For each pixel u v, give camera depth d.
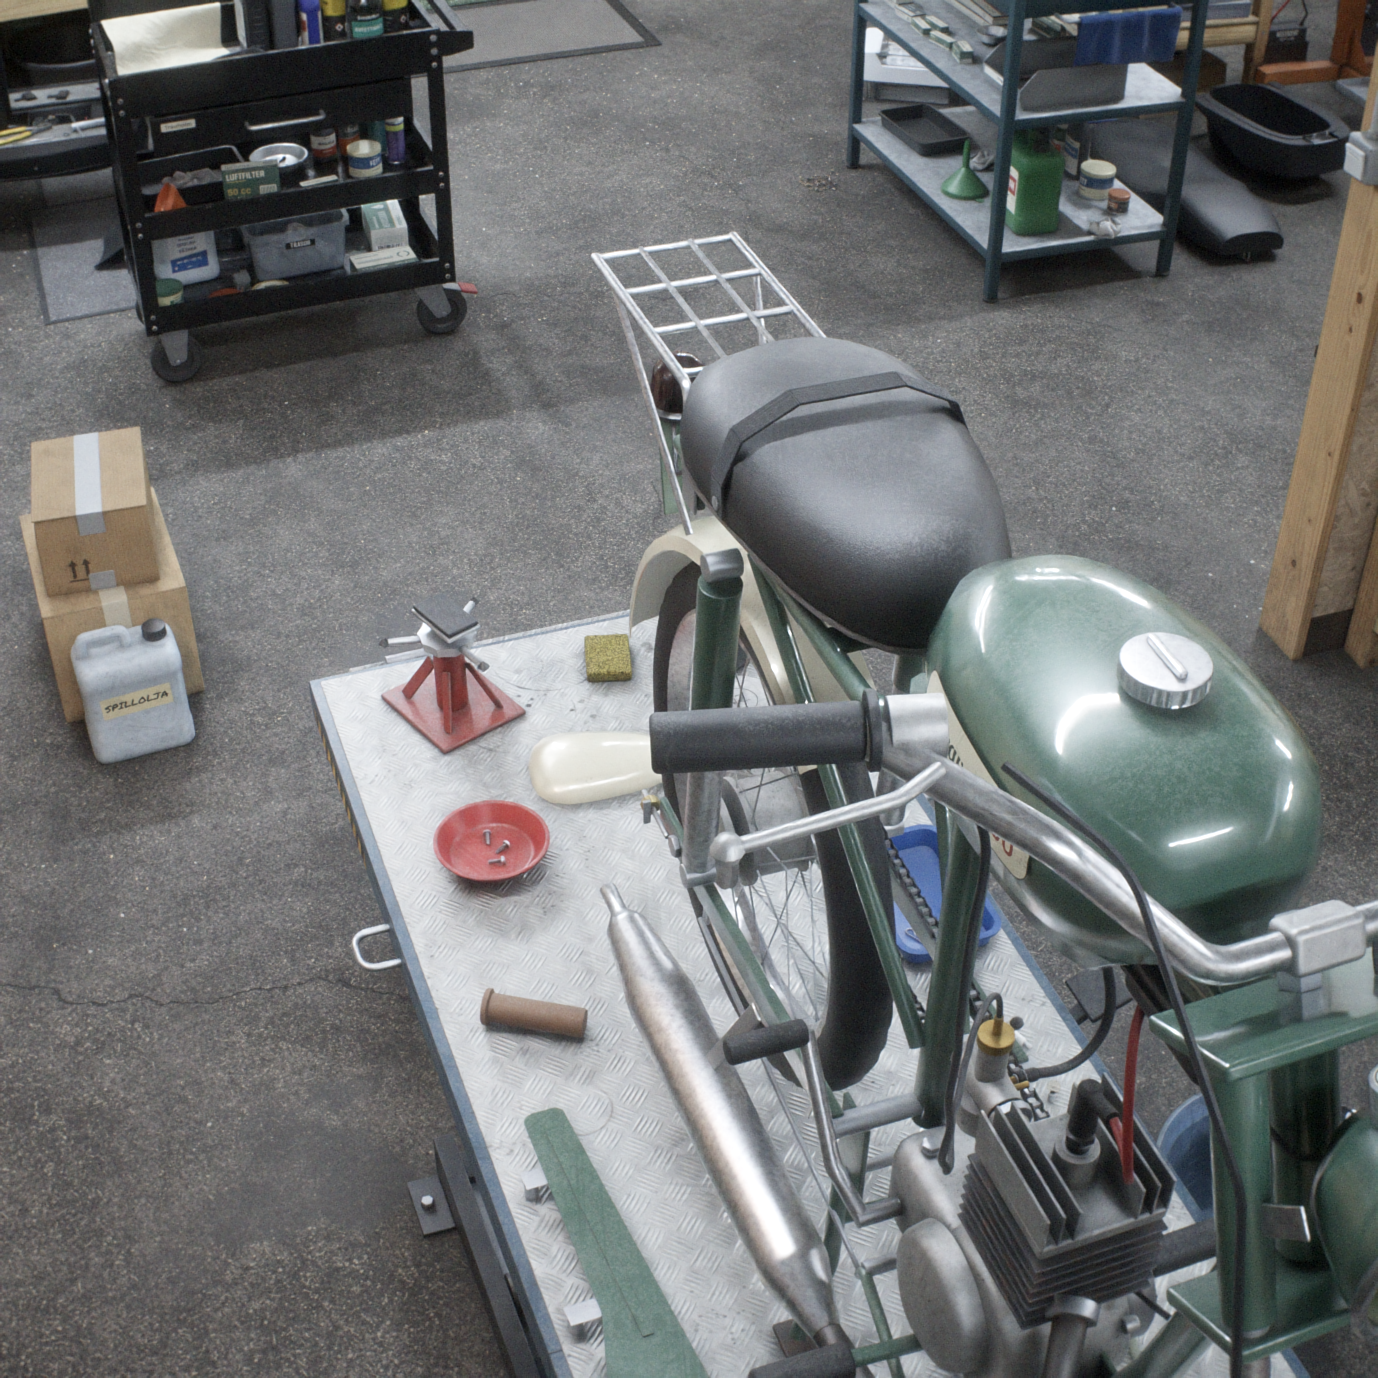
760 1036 1.653
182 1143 2.970
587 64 6.286
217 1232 2.844
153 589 3.644
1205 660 1.181
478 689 2.660
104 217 5.433
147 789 3.592
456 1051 2.185
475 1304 2.757
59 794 3.579
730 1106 1.869
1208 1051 1.047
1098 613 1.252
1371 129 3.236
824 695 1.743
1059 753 1.173
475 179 5.598
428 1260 2.814
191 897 3.379
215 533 4.224
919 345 4.859
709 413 1.608
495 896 2.372
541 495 4.335
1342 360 3.518
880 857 1.770
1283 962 1.065
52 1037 3.129
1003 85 4.679
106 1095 3.039
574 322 4.938
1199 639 1.238
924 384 1.592
